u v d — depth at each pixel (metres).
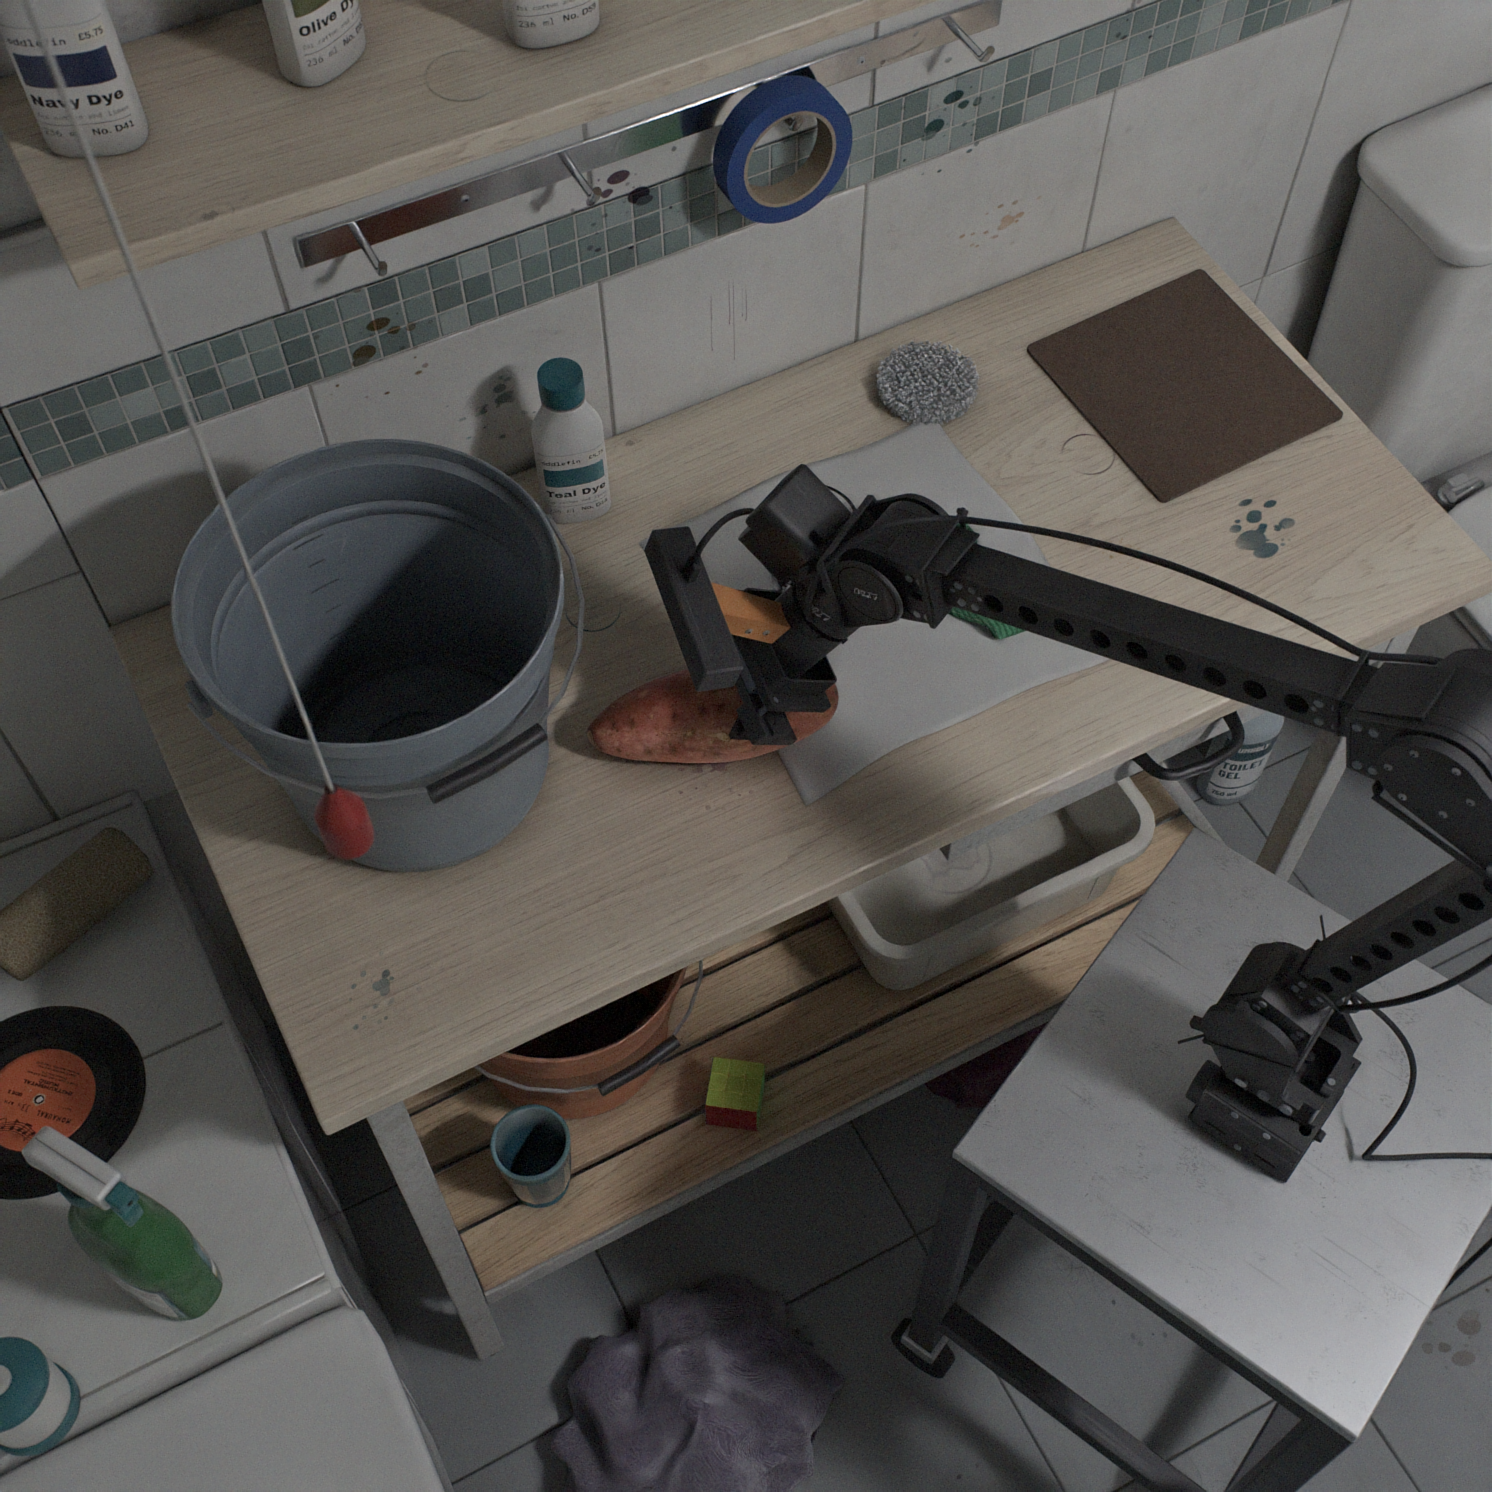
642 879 1.467
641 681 1.566
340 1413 1.510
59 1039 1.648
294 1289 1.537
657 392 1.698
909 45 1.515
